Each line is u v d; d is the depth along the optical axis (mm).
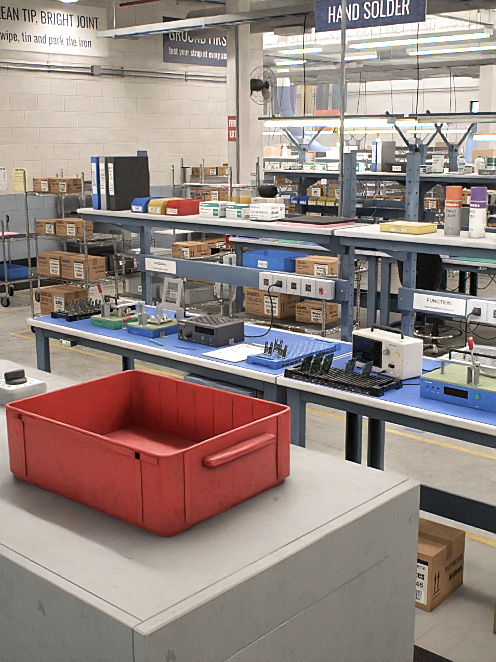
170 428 1146
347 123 8307
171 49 12393
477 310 3662
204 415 1101
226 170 13029
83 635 771
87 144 11560
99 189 4889
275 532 890
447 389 3257
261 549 854
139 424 1186
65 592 779
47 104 11013
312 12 9075
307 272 6325
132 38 11094
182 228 4451
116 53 11700
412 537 1023
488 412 3157
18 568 829
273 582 830
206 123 13132
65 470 962
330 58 15988
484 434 3069
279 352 3848
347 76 18446
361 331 3736
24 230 11026
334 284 4213
